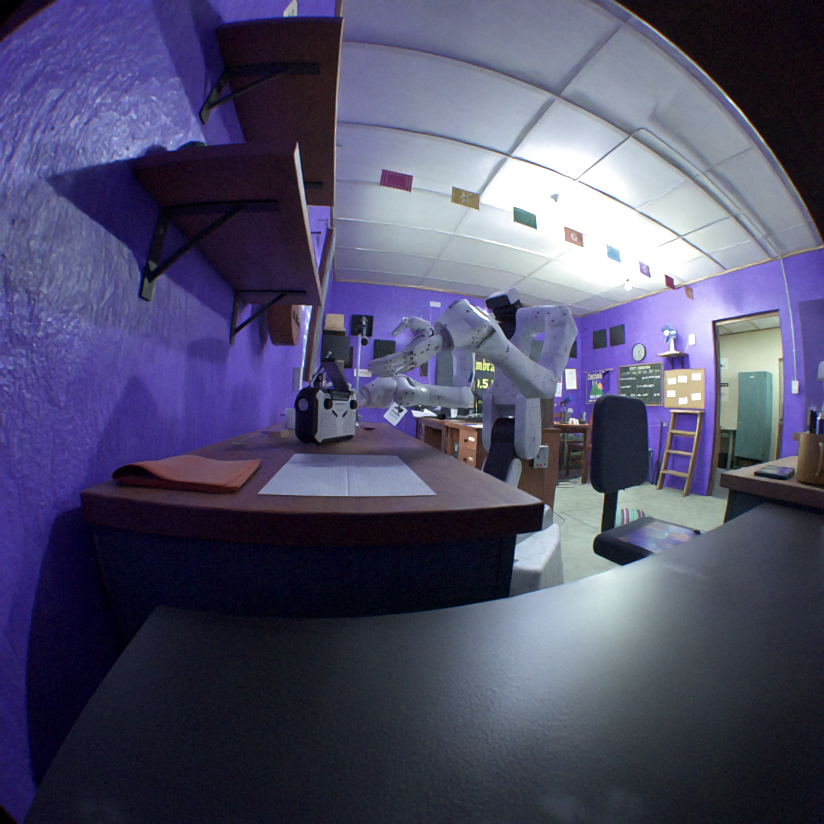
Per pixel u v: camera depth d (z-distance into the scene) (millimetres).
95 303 206
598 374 4739
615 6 482
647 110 1036
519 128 1457
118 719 58
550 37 768
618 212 2132
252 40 233
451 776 76
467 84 1161
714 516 2191
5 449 104
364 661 146
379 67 1051
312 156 558
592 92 1048
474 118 1421
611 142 1390
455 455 2810
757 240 1742
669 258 2646
